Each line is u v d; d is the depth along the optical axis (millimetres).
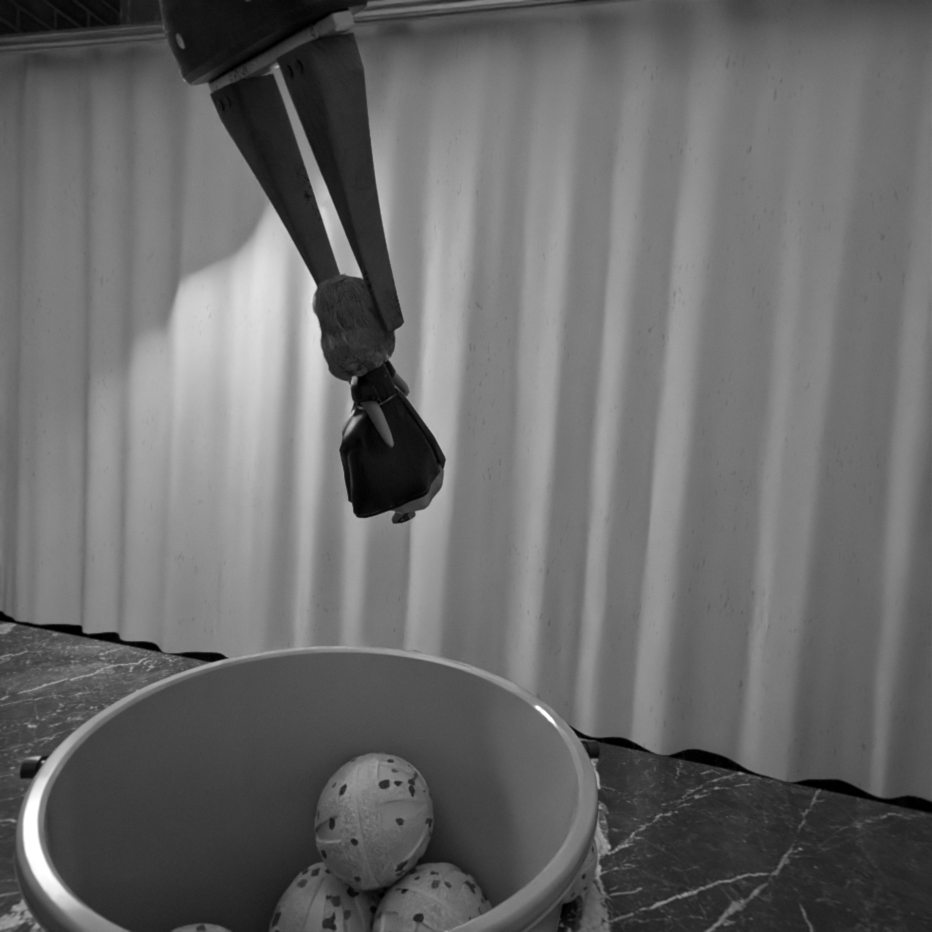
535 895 238
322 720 458
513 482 880
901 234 732
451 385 869
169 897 390
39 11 1859
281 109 296
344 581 946
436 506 886
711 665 824
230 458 1001
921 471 727
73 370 1064
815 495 754
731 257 778
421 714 457
